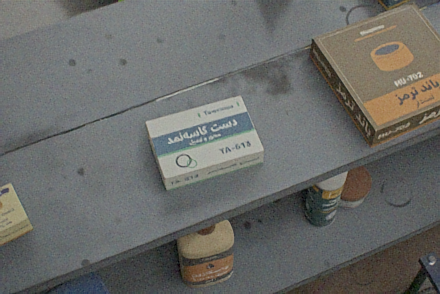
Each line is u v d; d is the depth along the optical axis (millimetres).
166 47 1313
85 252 1102
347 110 1232
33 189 1159
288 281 1437
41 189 1159
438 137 1615
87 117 1233
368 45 1251
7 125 1224
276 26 1339
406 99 1190
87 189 1159
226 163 1147
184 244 1286
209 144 1157
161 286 1432
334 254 1467
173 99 1252
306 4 1368
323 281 1902
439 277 1583
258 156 1162
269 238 1487
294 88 1264
